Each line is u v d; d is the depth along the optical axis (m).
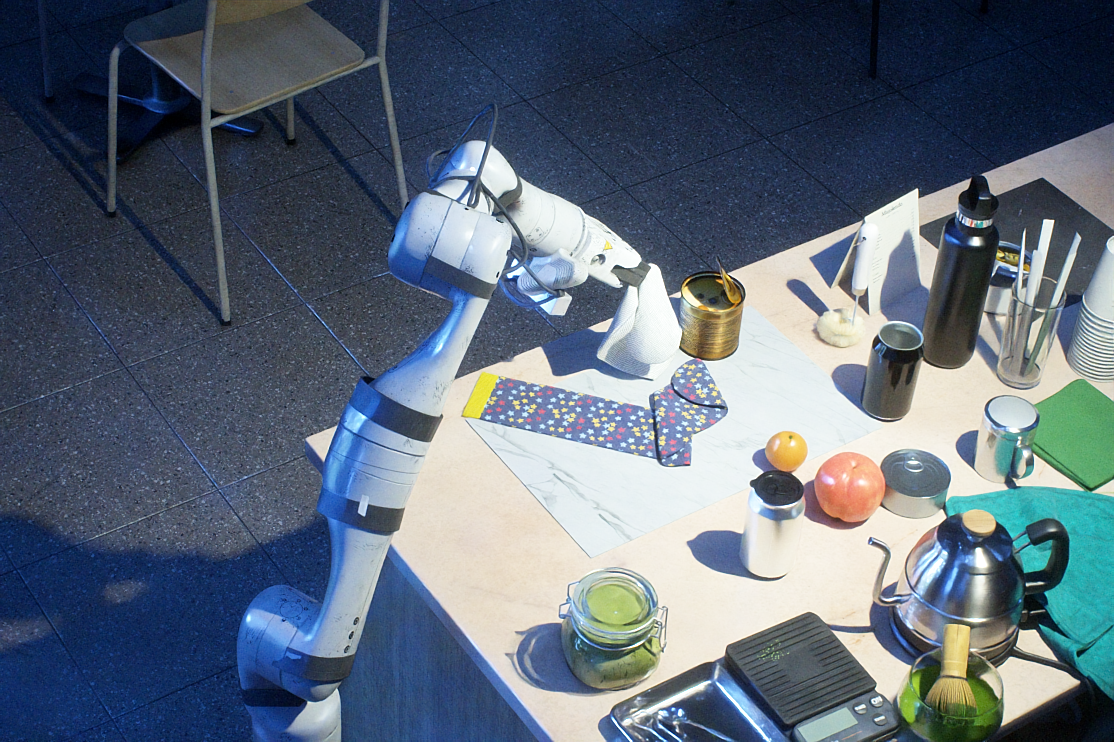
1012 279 2.885
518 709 2.358
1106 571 2.536
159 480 3.985
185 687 3.614
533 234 2.445
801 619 2.421
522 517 2.562
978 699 2.361
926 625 2.382
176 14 4.364
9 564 3.805
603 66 5.124
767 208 4.725
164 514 3.919
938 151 4.926
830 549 2.547
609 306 4.439
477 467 2.624
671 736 2.319
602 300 4.452
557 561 2.510
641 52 5.180
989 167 4.888
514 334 4.355
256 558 3.847
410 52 5.129
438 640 2.526
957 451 2.689
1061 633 2.441
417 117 4.923
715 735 2.323
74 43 5.088
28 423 4.084
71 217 4.576
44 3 4.756
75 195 4.635
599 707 2.346
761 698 2.334
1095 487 2.647
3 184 4.653
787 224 4.684
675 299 2.890
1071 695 2.417
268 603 2.115
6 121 4.832
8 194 4.626
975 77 5.172
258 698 2.156
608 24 5.268
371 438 2.063
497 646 2.406
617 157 4.843
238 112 4.137
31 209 4.590
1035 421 2.605
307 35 4.328
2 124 4.822
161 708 3.575
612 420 2.694
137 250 4.501
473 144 2.359
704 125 4.957
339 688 2.896
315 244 4.547
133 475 3.991
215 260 4.489
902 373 2.667
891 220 2.849
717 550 2.537
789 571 2.517
